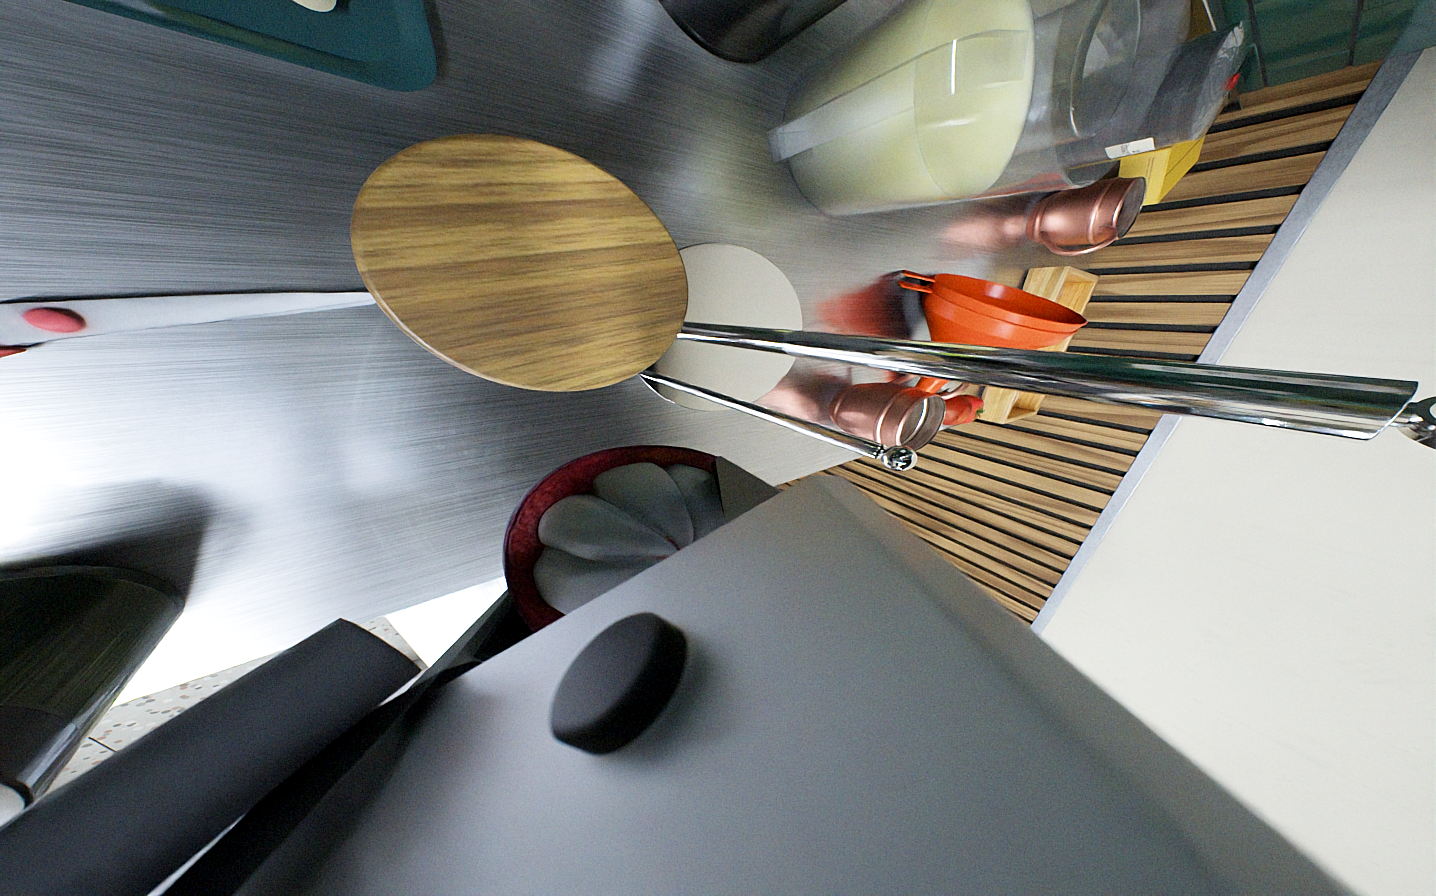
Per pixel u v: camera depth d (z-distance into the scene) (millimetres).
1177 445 704
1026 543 963
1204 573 730
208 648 208
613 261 156
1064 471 851
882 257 384
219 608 204
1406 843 640
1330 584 618
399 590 252
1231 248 588
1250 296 588
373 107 164
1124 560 821
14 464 151
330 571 226
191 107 141
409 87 163
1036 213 502
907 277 419
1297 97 510
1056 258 615
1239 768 779
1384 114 473
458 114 179
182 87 138
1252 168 553
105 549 173
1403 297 499
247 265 163
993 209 459
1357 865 692
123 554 177
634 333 173
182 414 169
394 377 206
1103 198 447
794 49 253
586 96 203
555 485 80
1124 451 769
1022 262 556
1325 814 704
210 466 181
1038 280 565
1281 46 441
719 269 283
